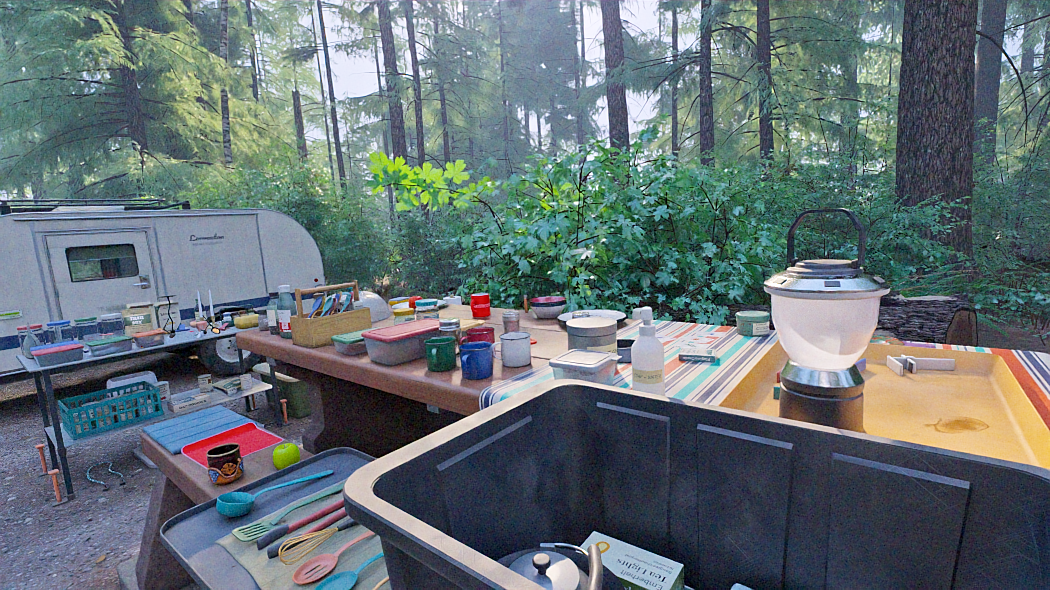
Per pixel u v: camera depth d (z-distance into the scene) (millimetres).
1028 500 522
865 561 622
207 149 13620
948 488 564
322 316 1843
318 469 1414
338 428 2120
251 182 10748
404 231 9451
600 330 1157
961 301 3707
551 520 867
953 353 1074
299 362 1700
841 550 638
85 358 2560
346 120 25688
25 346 2593
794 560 681
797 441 668
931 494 574
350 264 10046
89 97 10369
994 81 13368
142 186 10443
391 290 8895
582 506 905
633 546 802
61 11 9139
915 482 583
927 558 581
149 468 2825
